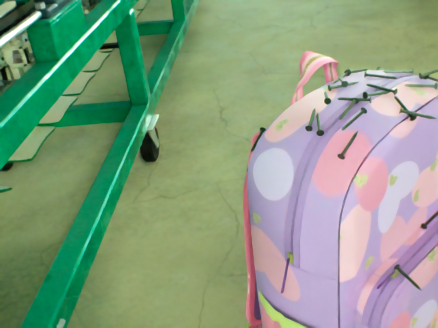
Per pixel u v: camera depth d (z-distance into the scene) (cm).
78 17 90.5
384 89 64.5
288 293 65.9
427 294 68.2
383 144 57.6
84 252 85.3
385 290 62.0
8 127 64.0
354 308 63.4
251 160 64.5
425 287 66.9
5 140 63.1
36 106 71.9
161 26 203.1
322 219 57.7
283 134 62.8
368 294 62.8
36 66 80.5
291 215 60.5
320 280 61.4
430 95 64.4
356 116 59.9
